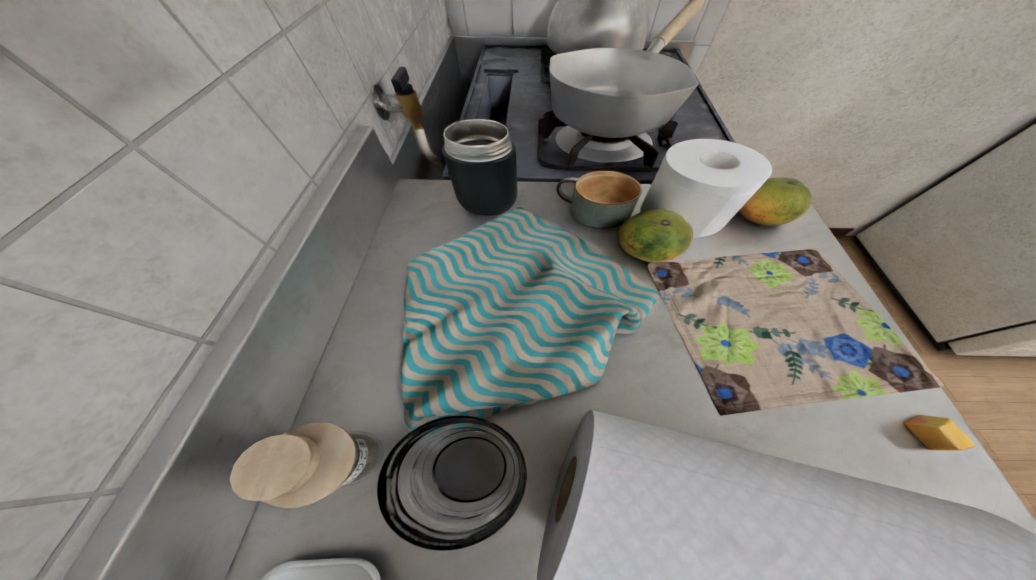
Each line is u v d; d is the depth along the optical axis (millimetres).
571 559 151
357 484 263
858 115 1004
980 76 892
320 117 338
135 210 185
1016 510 259
